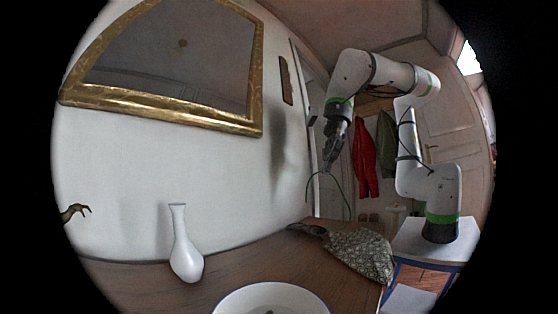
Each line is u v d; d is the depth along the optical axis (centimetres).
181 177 20.1
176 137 20.5
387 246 13.7
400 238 21.2
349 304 5.6
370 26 67.3
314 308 6.0
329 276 12.1
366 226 25.7
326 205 134.8
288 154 45.5
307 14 74.3
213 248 20.6
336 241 21.7
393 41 71.5
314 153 57.8
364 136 107.9
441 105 41.1
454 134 31.5
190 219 19.3
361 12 54.9
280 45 62.4
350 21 70.9
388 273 7.5
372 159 98.6
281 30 73.1
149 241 11.8
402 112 35.4
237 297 7.9
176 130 20.7
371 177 95.8
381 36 73.6
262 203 33.2
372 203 102.9
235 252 21.0
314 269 14.7
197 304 5.8
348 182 123.4
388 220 84.0
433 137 51.4
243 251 21.7
